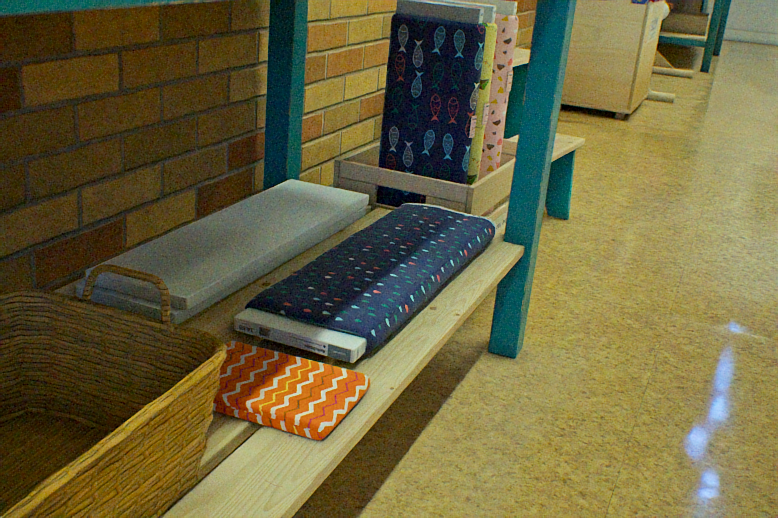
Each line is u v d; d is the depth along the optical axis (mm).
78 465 628
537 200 1540
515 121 2500
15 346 902
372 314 1132
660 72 5612
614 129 3805
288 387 990
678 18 6013
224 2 1573
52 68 1223
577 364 1651
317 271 1259
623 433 1430
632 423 1462
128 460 701
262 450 905
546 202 2520
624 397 1545
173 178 1544
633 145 3527
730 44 7931
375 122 2336
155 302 1176
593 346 1731
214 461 896
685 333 1826
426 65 1678
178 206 1577
